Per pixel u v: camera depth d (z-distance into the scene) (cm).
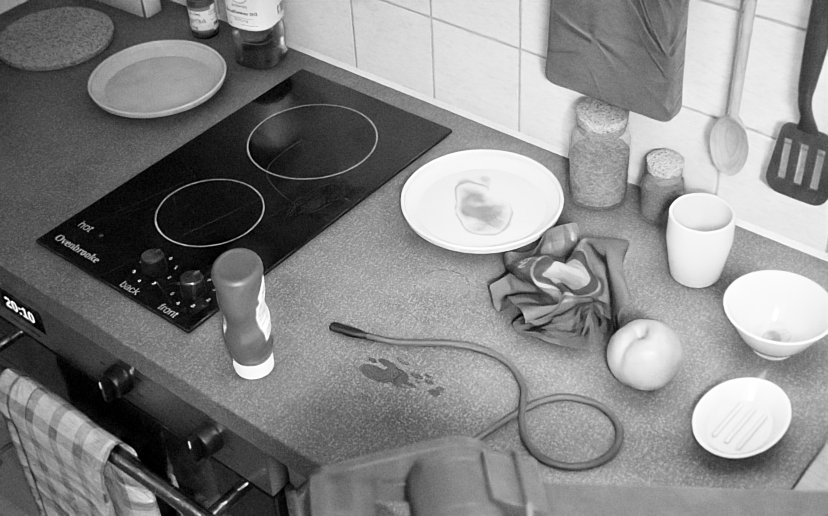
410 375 138.8
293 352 142.7
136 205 165.3
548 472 127.0
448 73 176.3
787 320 139.6
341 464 86.1
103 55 197.5
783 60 139.4
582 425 131.6
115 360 154.1
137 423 160.5
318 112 180.1
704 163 154.6
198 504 149.3
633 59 145.2
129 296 151.2
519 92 169.1
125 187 168.6
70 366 165.3
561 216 159.1
